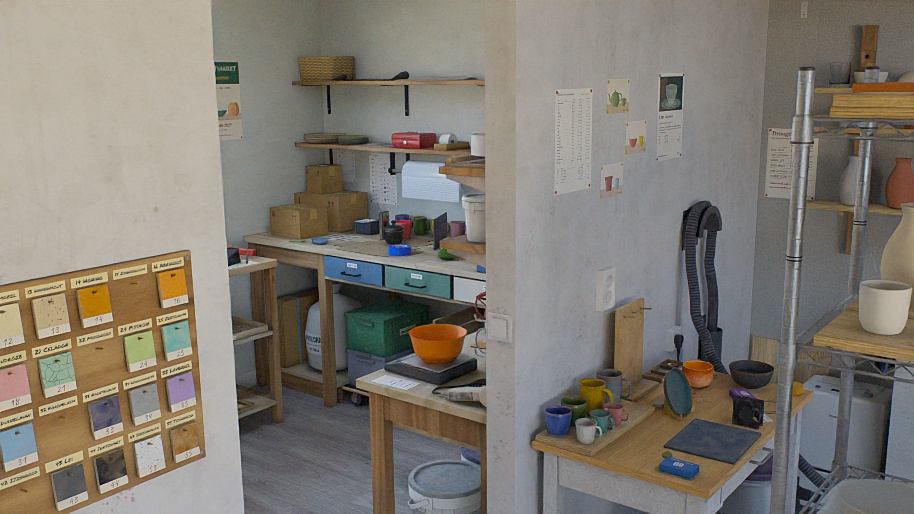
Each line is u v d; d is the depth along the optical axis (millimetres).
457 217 4927
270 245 4902
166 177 1506
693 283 3214
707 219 3344
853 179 3426
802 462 2980
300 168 5335
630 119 2836
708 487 2241
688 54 3130
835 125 3631
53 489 1387
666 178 3104
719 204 3530
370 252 4519
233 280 5031
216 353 1633
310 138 5168
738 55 3506
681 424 2641
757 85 3715
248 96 4965
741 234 3770
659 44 2938
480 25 4616
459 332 3026
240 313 5099
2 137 1282
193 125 1536
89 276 1399
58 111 1343
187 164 1536
